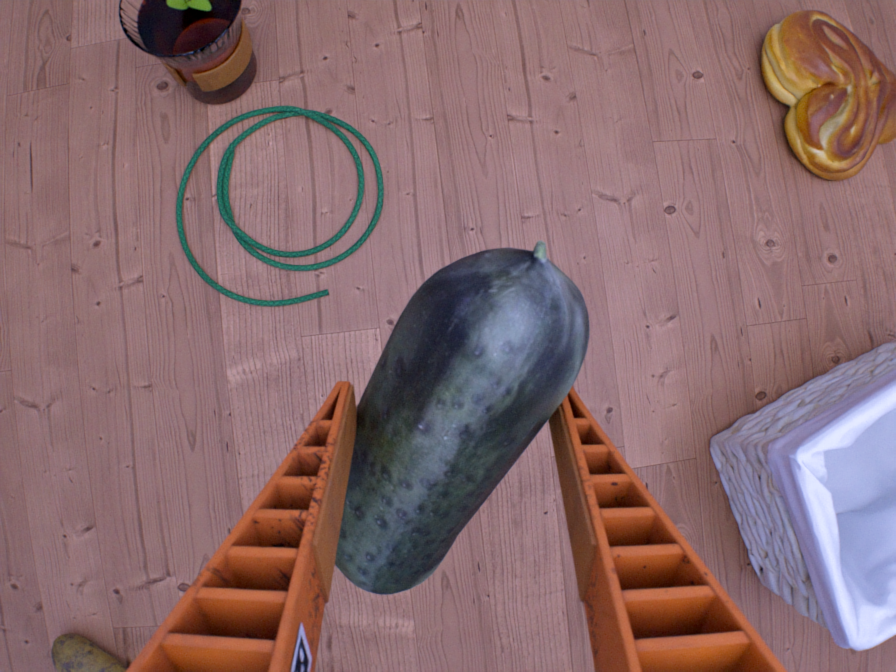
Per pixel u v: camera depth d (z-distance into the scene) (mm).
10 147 472
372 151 486
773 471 382
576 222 499
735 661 111
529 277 156
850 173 506
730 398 498
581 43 510
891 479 484
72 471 459
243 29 428
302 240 483
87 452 461
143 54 484
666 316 499
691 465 492
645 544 144
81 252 471
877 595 374
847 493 484
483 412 156
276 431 473
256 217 482
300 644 119
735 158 512
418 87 497
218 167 482
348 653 465
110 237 473
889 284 516
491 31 505
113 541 458
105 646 451
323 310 481
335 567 469
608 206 501
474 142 497
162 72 484
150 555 459
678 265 502
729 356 500
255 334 476
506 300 152
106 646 452
